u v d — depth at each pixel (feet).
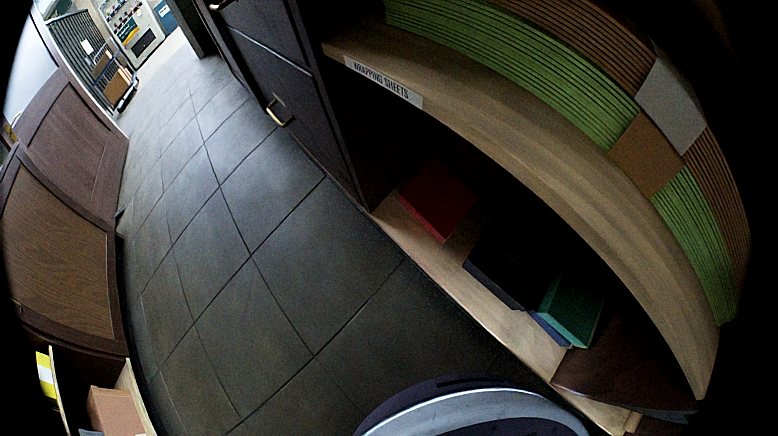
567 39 0.288
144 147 3.438
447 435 0.652
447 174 1.563
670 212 0.207
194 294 1.855
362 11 0.656
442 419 0.706
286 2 0.522
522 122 0.392
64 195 1.033
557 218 1.426
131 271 2.063
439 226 1.410
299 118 1.379
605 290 0.876
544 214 1.462
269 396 1.387
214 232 2.164
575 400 0.796
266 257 1.967
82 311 0.792
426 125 1.558
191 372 1.453
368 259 1.853
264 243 2.033
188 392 1.339
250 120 2.888
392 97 1.074
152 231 2.323
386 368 1.451
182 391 1.335
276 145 2.572
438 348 1.467
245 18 0.874
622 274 0.247
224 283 1.889
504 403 0.690
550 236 1.190
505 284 1.128
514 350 1.106
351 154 1.084
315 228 2.037
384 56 0.532
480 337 1.447
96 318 0.990
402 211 1.648
